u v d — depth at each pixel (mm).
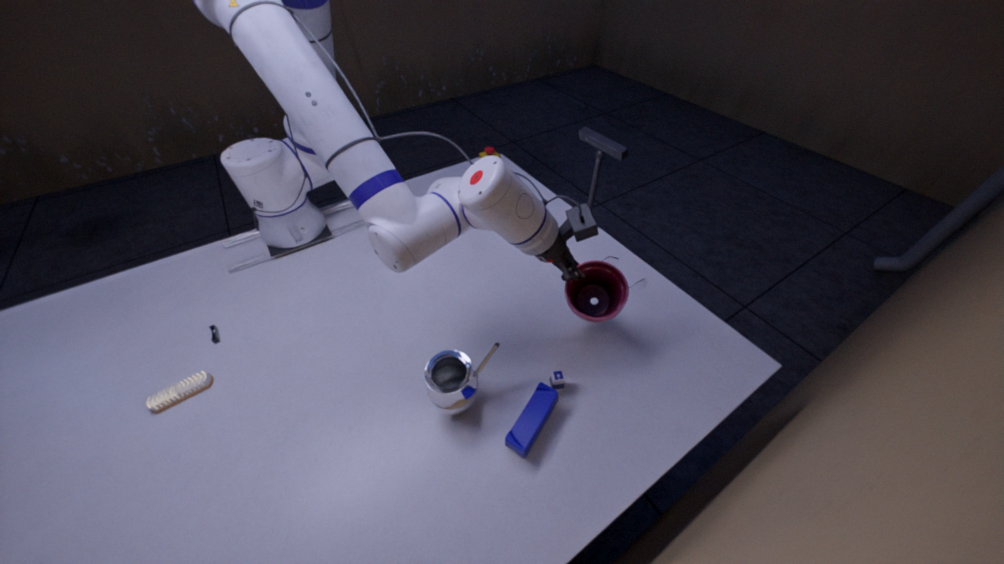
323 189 2958
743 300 2155
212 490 704
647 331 960
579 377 869
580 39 4752
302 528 662
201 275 1099
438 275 1100
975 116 2536
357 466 733
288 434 777
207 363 893
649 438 771
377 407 817
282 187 1039
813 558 273
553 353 914
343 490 704
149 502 690
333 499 693
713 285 2237
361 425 790
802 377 1813
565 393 841
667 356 908
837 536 274
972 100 2519
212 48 2914
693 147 3453
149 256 2411
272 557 633
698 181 3045
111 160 2996
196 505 686
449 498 695
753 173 3133
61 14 2420
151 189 2956
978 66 2441
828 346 1937
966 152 2635
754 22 3376
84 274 2297
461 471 727
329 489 705
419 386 852
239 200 2851
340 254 1163
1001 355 326
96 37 2559
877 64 2828
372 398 832
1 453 750
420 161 3268
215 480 716
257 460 741
